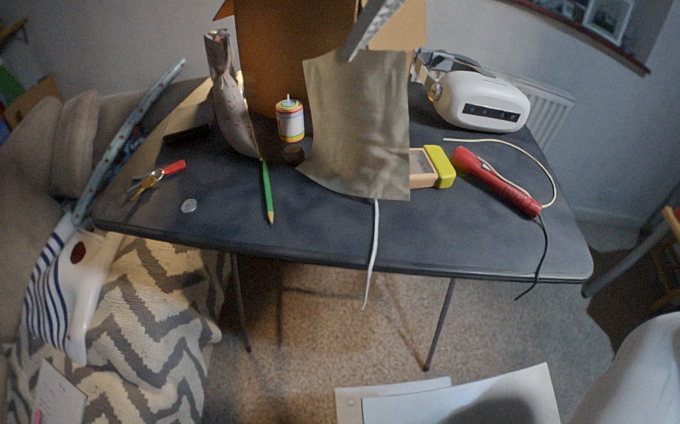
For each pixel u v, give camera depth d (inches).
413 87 22.09
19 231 12.53
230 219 11.47
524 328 40.07
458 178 15.12
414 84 22.56
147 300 17.94
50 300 12.46
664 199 51.29
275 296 38.56
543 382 13.21
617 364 7.27
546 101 31.04
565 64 29.86
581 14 28.22
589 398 6.61
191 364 21.76
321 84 10.87
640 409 4.47
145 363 15.73
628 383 5.62
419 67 19.85
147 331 16.79
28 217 14.05
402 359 35.53
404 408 12.01
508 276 11.65
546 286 45.53
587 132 38.88
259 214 11.87
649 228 61.37
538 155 18.38
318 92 11.50
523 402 12.45
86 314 14.13
